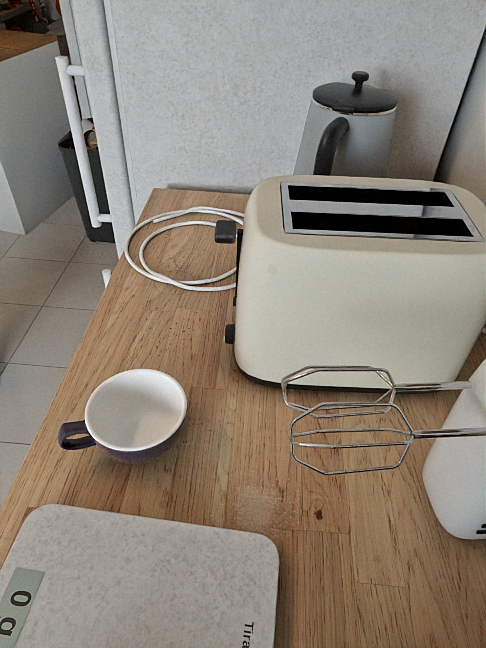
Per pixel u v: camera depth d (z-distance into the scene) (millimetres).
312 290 418
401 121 794
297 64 746
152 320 600
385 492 435
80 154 917
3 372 1684
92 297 2014
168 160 876
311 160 655
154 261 697
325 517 415
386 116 607
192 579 357
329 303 427
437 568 387
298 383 506
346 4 686
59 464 444
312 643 344
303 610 360
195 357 554
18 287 2046
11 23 4156
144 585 353
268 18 706
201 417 491
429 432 306
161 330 587
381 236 412
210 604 345
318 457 460
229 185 901
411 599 369
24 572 356
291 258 402
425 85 753
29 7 4268
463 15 685
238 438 473
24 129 2182
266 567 366
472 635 352
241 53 742
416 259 398
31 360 1732
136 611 340
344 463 456
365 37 713
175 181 904
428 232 452
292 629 351
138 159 879
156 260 699
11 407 1571
